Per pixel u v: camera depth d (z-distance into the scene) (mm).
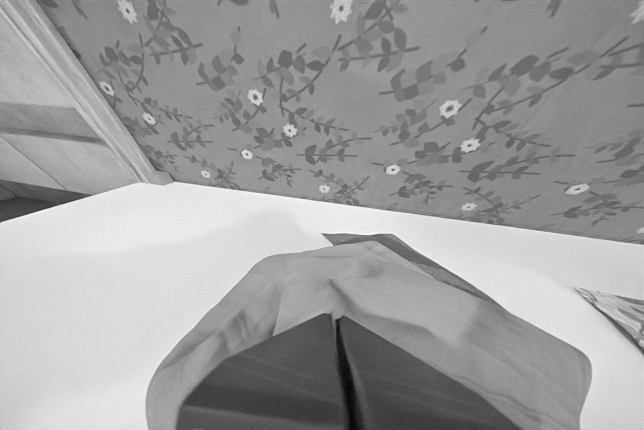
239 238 232
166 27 197
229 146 290
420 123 215
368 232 259
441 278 144
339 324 74
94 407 100
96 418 97
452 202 283
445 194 275
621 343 145
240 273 184
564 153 208
